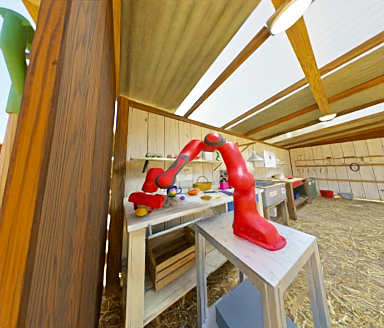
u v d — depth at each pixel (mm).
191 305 688
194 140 626
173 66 861
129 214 575
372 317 619
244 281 650
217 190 1180
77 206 175
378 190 2654
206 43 738
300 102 1448
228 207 843
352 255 1054
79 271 204
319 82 1038
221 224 590
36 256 89
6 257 79
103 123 377
